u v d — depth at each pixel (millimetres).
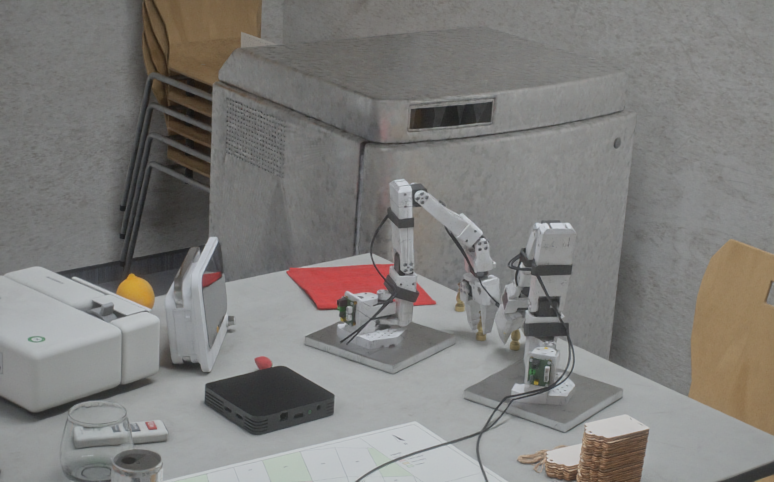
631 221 4186
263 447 2325
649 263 4162
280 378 2484
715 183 3961
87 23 4752
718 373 3101
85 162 4876
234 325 2754
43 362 2335
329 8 4998
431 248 3454
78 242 4938
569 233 2468
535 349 2496
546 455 2314
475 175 3456
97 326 2428
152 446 2307
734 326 3083
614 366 2688
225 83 3777
